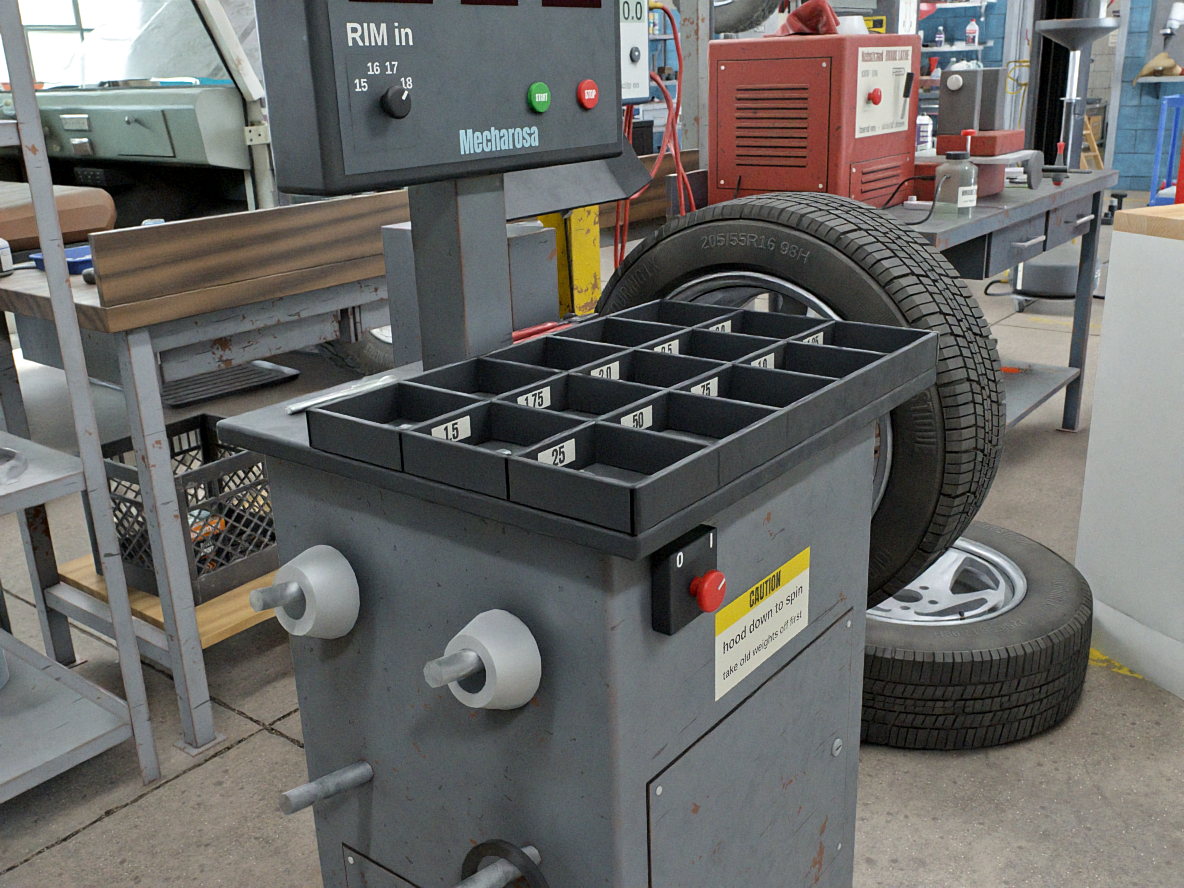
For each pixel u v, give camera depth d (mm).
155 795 2040
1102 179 3440
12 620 2724
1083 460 3538
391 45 1104
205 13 3744
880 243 1451
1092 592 2405
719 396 1192
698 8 3063
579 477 894
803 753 1352
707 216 1546
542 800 1098
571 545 977
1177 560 2190
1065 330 5174
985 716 2038
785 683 1277
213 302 2007
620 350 1291
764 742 1260
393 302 1664
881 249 1440
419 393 1161
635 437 999
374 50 1088
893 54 2725
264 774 2091
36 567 2401
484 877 1069
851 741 1477
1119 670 2341
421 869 1266
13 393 2298
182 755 2158
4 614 2342
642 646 1022
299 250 2135
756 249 1499
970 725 2043
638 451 1001
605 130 1390
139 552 2306
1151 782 1982
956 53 10707
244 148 3976
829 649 1361
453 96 1180
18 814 2000
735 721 1193
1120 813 1905
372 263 2282
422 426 1032
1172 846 1822
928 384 1311
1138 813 1903
